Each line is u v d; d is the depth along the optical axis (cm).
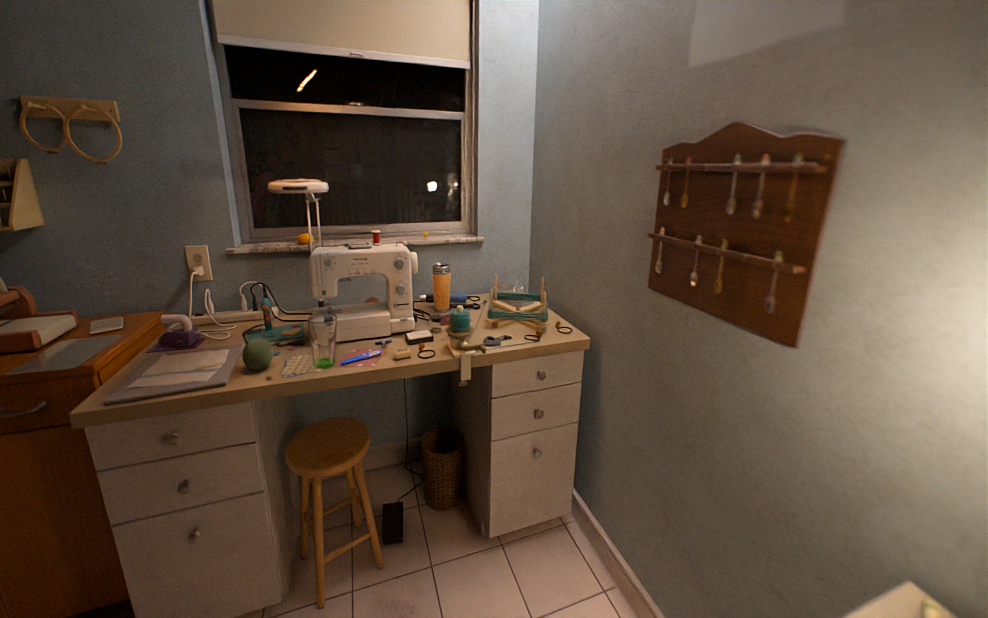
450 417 214.8
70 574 125.0
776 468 88.6
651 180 119.9
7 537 116.7
